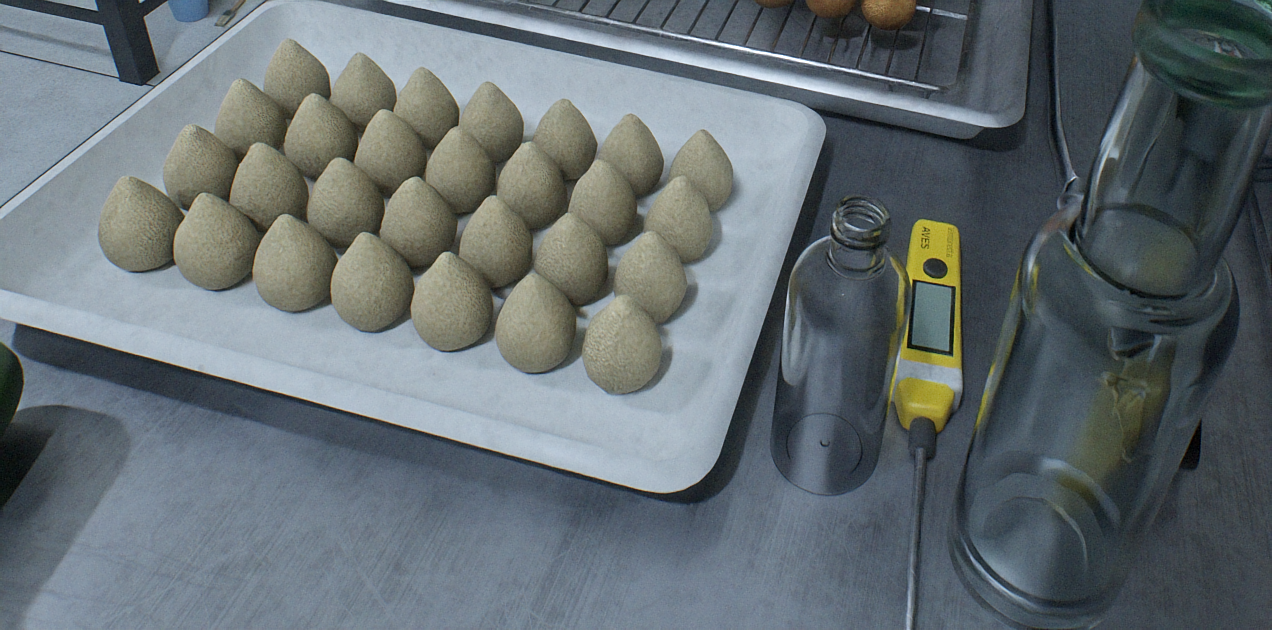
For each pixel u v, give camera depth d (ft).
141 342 1.252
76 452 1.229
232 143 1.595
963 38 2.010
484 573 1.156
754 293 1.399
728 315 1.440
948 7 2.223
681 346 1.424
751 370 1.413
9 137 5.723
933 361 1.389
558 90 1.807
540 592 1.144
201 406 1.294
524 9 2.071
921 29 2.142
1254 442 1.391
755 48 1.905
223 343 1.362
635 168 1.609
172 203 1.451
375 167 1.560
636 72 1.785
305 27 1.871
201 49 6.523
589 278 1.430
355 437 1.278
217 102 1.718
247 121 1.592
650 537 1.207
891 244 1.635
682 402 1.346
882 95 1.769
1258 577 1.234
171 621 1.085
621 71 1.786
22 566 1.117
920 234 1.586
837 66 1.883
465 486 1.238
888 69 1.890
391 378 1.341
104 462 1.222
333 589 1.127
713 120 1.769
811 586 1.177
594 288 1.444
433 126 1.666
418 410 1.206
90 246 1.474
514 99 1.818
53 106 5.963
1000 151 1.851
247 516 1.185
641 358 1.312
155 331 1.263
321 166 1.590
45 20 6.624
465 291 1.343
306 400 1.314
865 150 1.820
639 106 1.787
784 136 1.748
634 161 1.606
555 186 1.549
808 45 2.056
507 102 1.661
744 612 1.146
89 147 1.514
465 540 1.184
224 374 1.235
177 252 1.390
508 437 1.189
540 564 1.169
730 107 1.762
